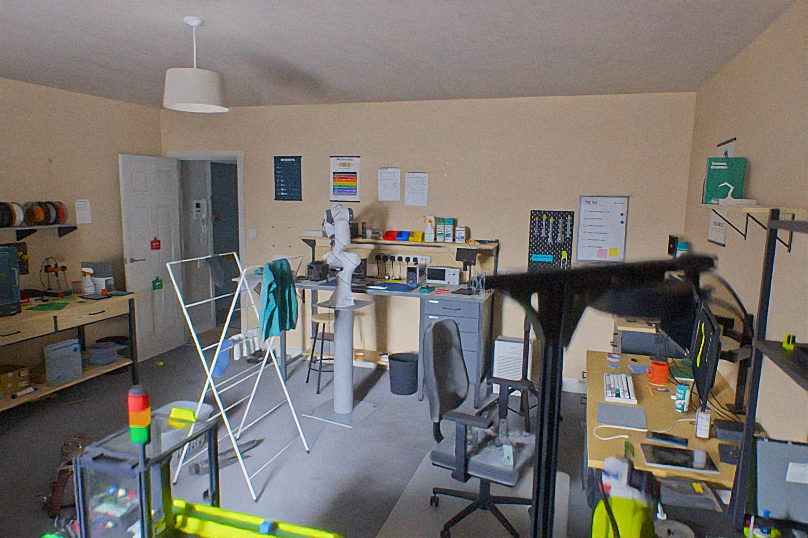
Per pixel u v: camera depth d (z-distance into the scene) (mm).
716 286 3237
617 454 2040
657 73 3613
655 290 658
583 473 3108
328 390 4733
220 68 3708
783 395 2108
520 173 4697
